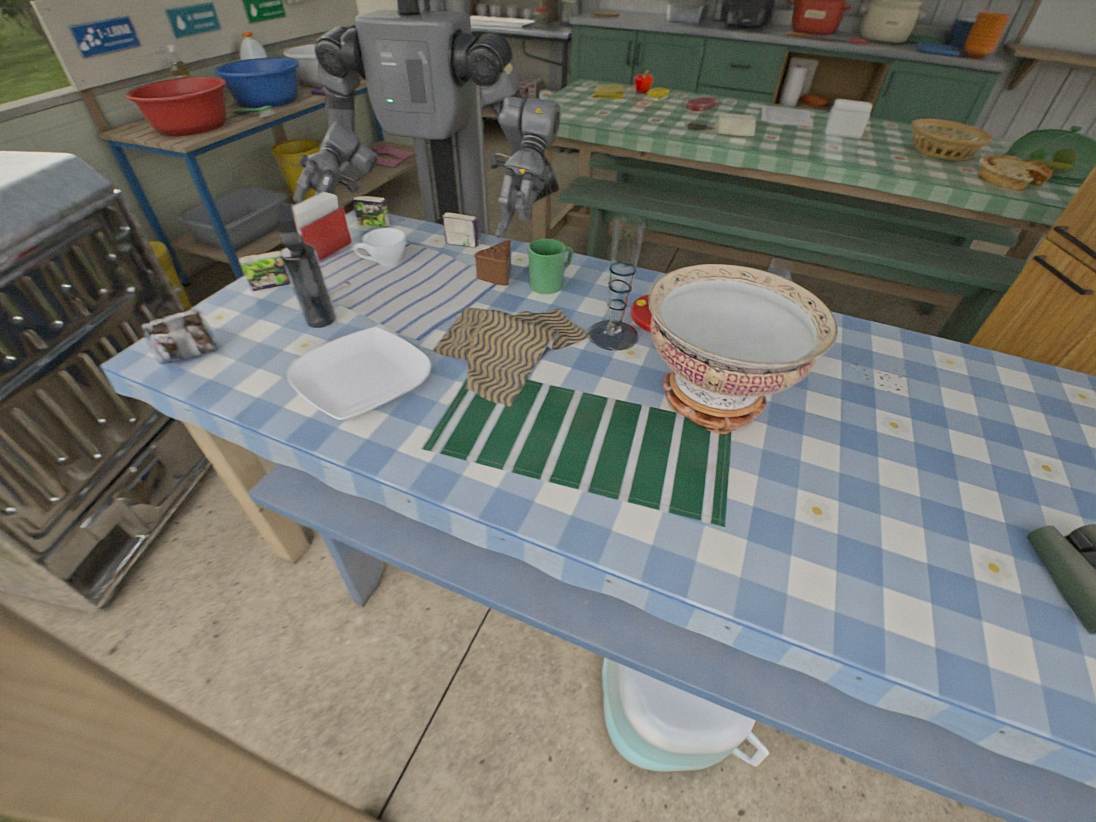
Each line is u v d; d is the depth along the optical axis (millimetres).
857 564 678
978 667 582
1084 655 589
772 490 765
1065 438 850
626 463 795
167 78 2223
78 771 331
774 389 715
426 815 1064
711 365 709
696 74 3300
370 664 1284
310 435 832
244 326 1045
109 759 353
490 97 1401
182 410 911
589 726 1193
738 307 886
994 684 568
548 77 4242
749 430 854
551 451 811
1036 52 2799
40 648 288
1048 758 546
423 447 813
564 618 935
